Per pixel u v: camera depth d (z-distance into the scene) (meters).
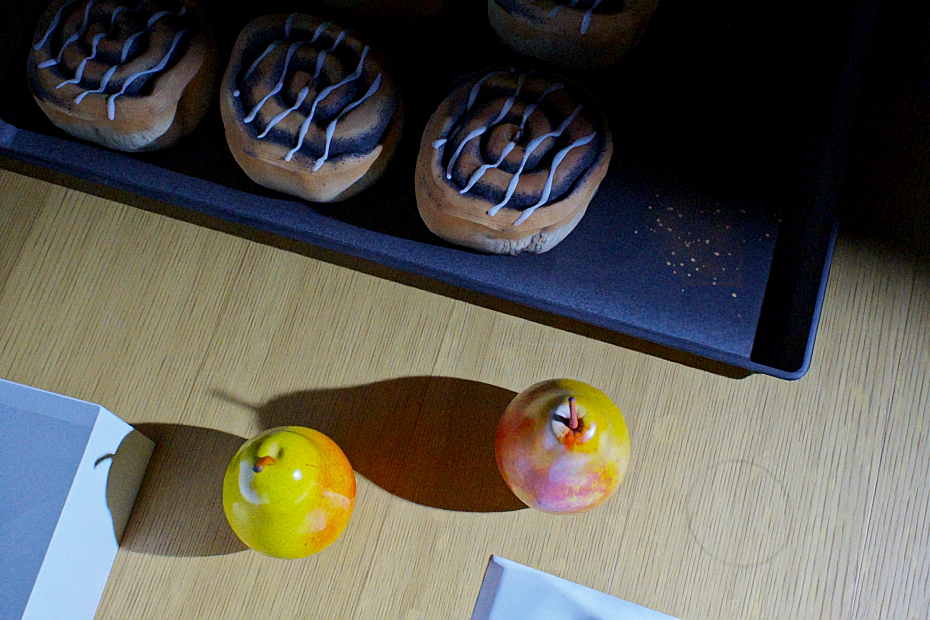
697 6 0.649
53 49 0.583
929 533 0.556
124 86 0.572
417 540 0.553
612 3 0.595
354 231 0.603
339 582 0.546
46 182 0.613
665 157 0.618
